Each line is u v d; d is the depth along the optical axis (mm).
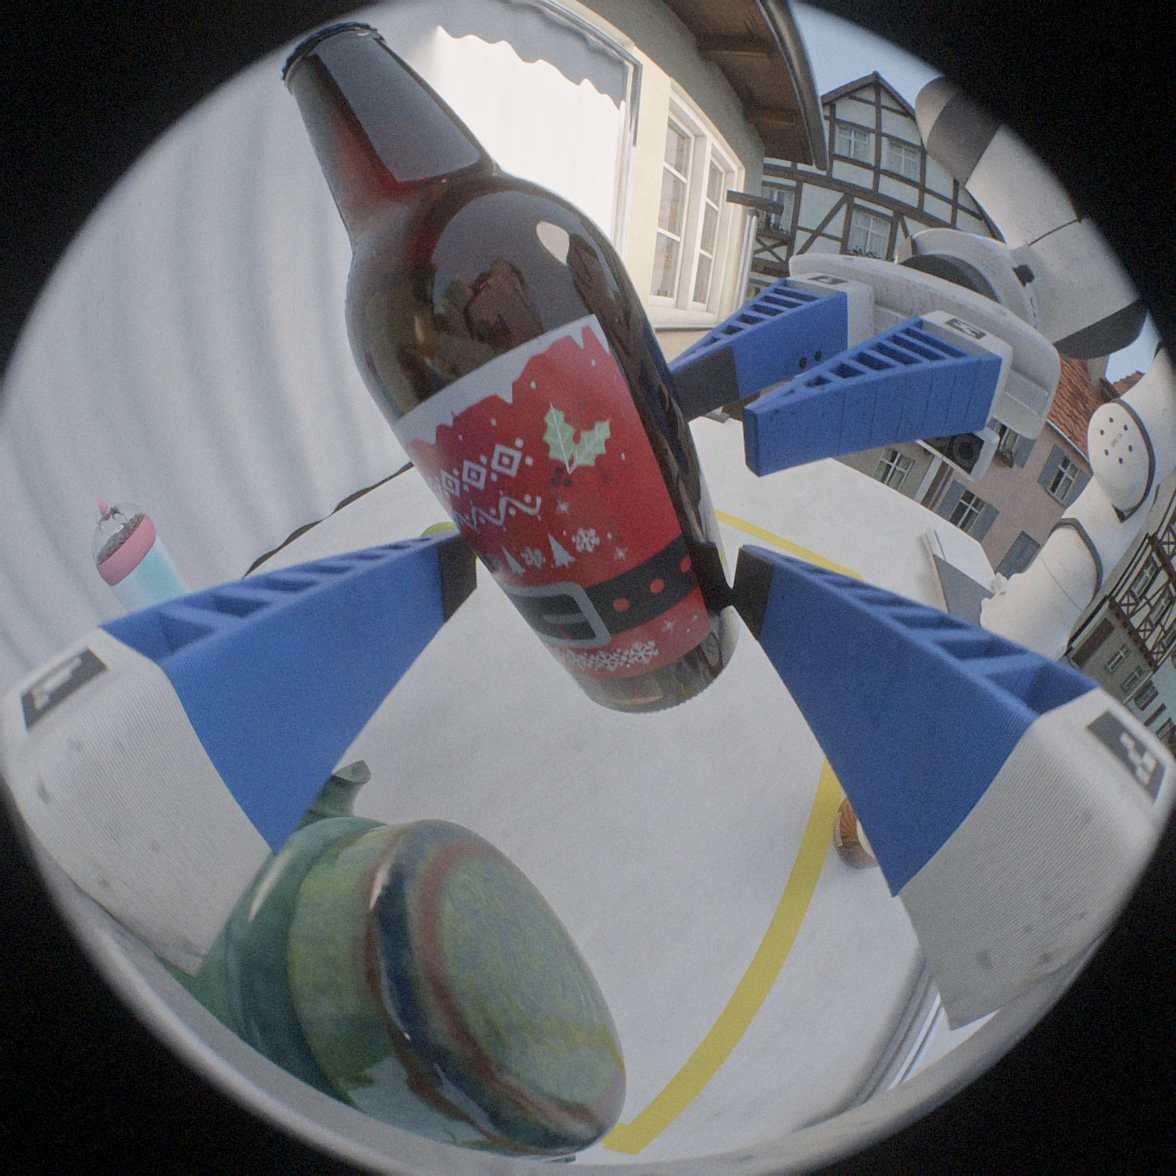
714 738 279
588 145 406
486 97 199
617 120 377
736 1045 99
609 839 221
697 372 87
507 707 289
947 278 64
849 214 3741
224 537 322
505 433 54
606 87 282
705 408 96
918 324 63
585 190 498
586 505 62
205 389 226
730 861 207
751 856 209
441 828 94
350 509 474
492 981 52
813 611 58
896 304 81
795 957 146
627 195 555
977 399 57
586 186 491
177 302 133
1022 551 5701
